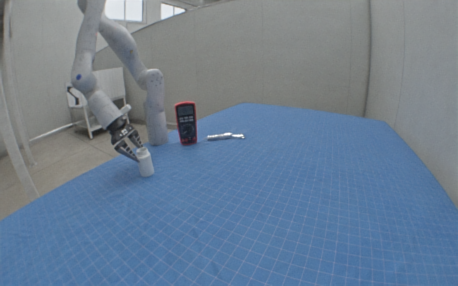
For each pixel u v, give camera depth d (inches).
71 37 140.65
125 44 20.53
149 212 15.23
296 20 76.14
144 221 14.10
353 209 14.58
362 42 65.61
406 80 32.01
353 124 40.15
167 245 11.98
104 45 186.43
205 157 25.77
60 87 146.96
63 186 17.38
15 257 6.35
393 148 26.46
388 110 45.30
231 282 9.42
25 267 6.17
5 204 41.58
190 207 16.21
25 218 10.67
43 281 6.06
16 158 30.68
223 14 91.05
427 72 21.91
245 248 11.99
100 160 92.12
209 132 35.62
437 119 19.40
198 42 105.26
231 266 10.57
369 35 62.49
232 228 13.88
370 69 67.69
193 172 22.05
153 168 21.62
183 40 109.44
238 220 14.72
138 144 21.01
